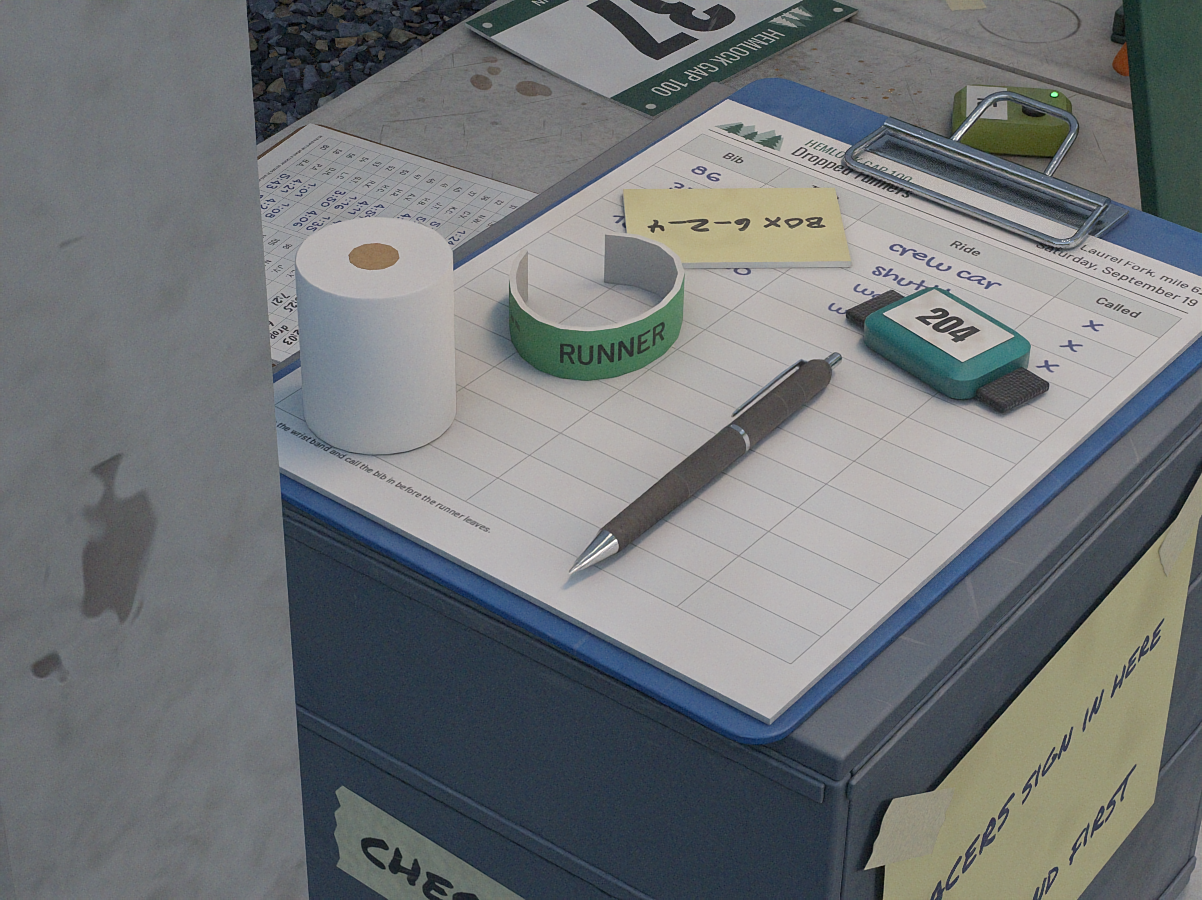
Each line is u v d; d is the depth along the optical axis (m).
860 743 0.719
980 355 0.840
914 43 1.679
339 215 1.481
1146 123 1.125
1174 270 0.906
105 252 0.158
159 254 0.162
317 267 0.792
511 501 0.793
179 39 0.157
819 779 0.721
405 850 0.862
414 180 1.514
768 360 0.857
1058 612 0.815
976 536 0.785
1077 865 0.923
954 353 0.840
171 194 0.161
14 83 0.146
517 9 1.691
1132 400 0.846
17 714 0.167
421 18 3.345
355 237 0.806
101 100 0.153
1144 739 0.934
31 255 0.153
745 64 1.645
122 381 0.164
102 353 0.161
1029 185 0.943
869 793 0.738
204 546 0.177
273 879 0.200
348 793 0.867
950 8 1.714
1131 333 0.874
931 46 1.683
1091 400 0.841
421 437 0.813
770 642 0.742
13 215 0.150
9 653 0.164
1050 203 0.941
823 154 0.968
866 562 0.772
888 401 0.839
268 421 0.178
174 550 0.174
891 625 0.752
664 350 0.858
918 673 0.741
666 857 0.779
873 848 0.748
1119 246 0.919
